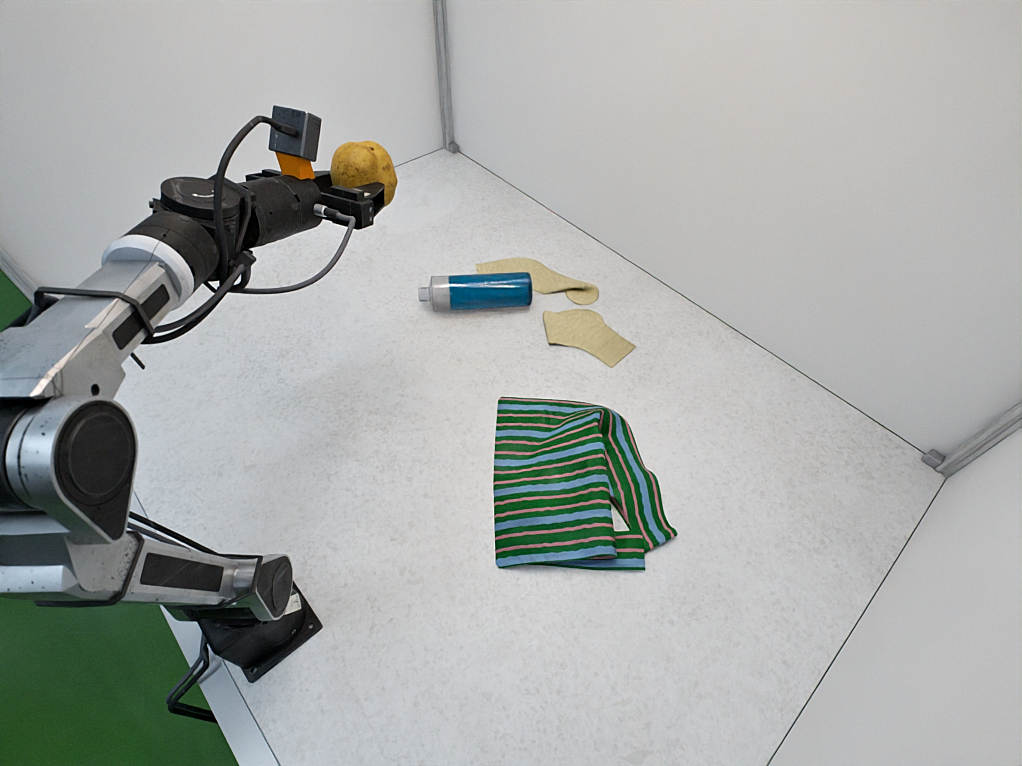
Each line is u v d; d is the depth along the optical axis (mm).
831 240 726
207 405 781
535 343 889
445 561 655
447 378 834
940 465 758
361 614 612
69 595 283
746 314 897
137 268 353
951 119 562
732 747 547
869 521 714
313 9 898
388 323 902
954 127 563
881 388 785
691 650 604
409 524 682
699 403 826
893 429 805
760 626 623
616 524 695
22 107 722
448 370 844
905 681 432
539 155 1068
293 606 567
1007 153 542
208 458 727
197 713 604
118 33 744
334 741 535
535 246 1052
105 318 309
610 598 636
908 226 646
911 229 646
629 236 1002
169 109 843
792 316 833
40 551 273
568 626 614
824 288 770
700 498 724
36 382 257
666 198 893
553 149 1029
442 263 1006
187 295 385
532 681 577
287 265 983
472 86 1107
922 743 351
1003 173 553
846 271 733
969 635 402
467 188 1169
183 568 378
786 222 760
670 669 591
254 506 687
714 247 874
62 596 284
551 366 859
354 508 692
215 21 814
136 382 801
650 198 918
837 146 658
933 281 658
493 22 970
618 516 702
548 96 967
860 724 441
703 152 798
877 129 617
